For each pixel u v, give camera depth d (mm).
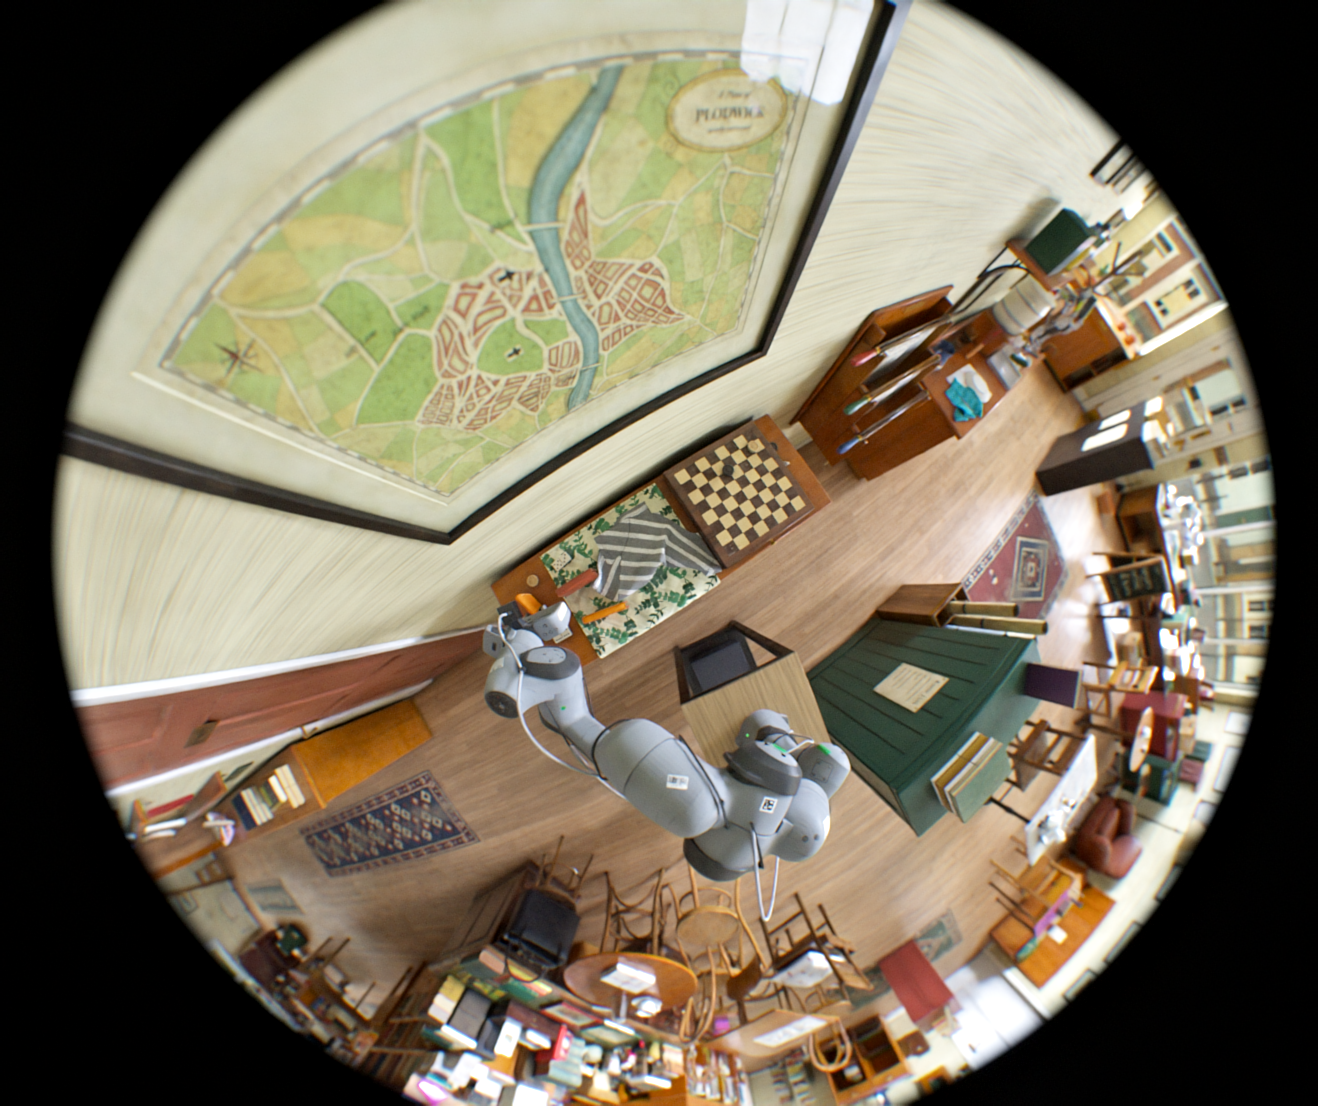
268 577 242
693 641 1812
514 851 1604
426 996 855
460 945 929
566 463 496
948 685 911
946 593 1374
